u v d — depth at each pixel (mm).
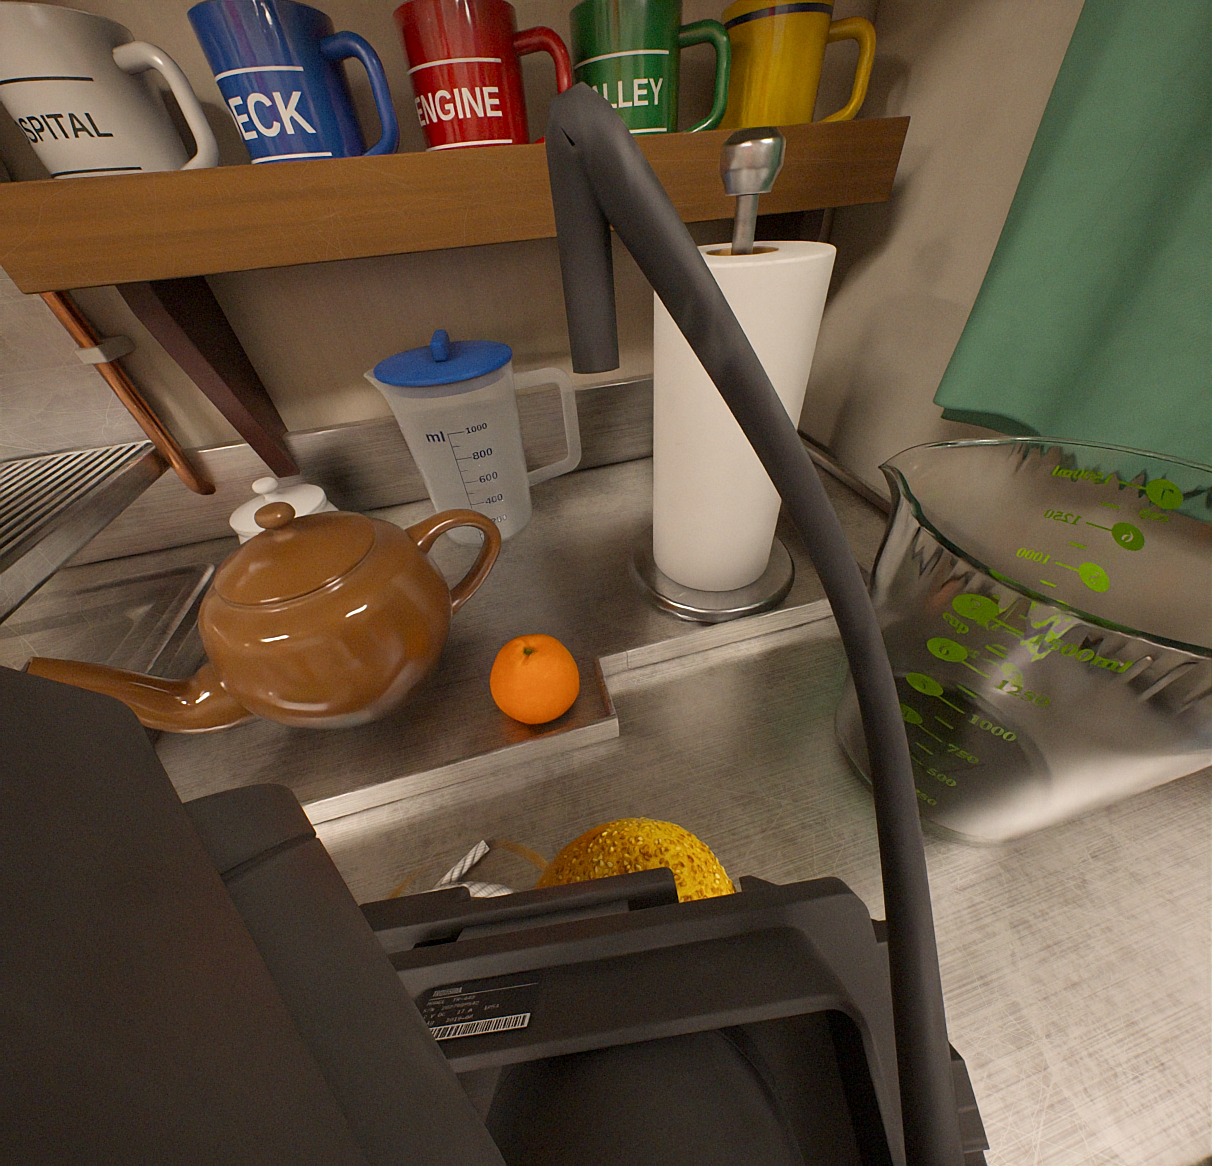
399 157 273
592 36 297
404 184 281
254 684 235
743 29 317
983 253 344
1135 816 230
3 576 276
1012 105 308
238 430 415
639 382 511
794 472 66
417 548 291
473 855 232
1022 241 245
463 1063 71
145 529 471
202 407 439
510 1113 69
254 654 227
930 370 406
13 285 347
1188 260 188
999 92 313
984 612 147
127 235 264
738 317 233
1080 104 215
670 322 256
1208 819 227
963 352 284
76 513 330
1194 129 186
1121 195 214
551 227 313
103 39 252
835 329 504
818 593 368
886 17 376
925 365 410
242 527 382
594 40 297
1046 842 224
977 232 345
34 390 388
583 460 553
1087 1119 159
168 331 336
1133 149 207
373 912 117
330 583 240
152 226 264
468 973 90
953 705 172
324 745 294
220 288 389
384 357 452
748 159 219
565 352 494
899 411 447
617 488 520
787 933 86
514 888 221
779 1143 65
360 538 262
